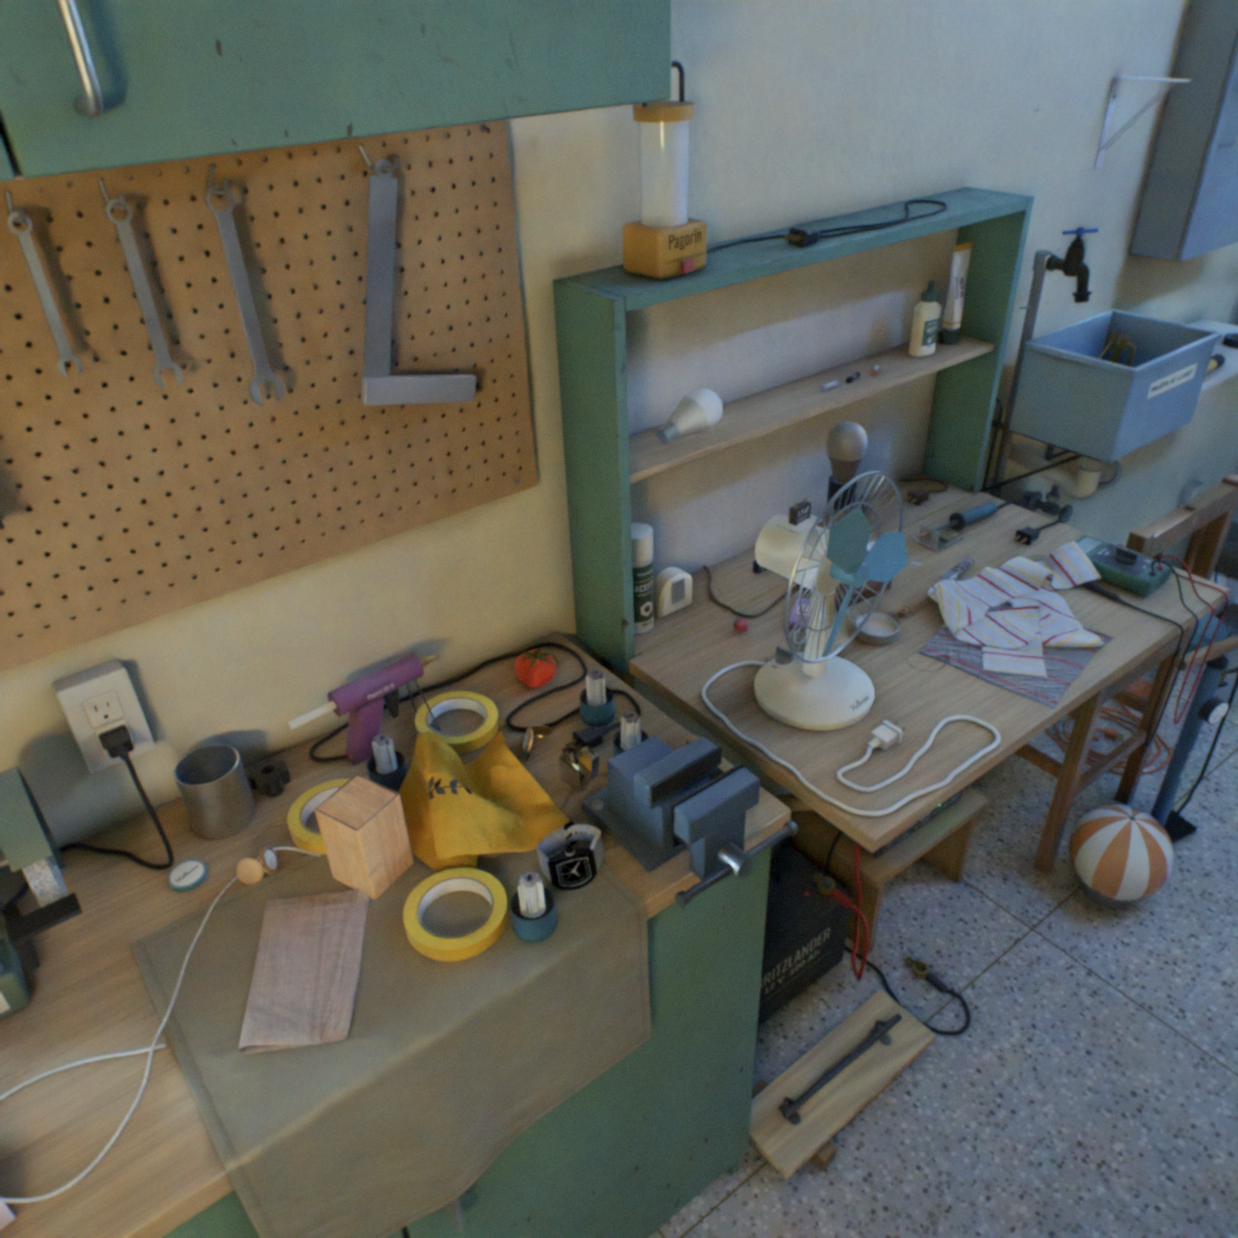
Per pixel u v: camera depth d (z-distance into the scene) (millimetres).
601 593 1422
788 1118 1693
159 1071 912
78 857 1141
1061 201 1843
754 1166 1682
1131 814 2045
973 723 1290
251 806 1179
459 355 1177
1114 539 2669
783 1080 1755
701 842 1023
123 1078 907
